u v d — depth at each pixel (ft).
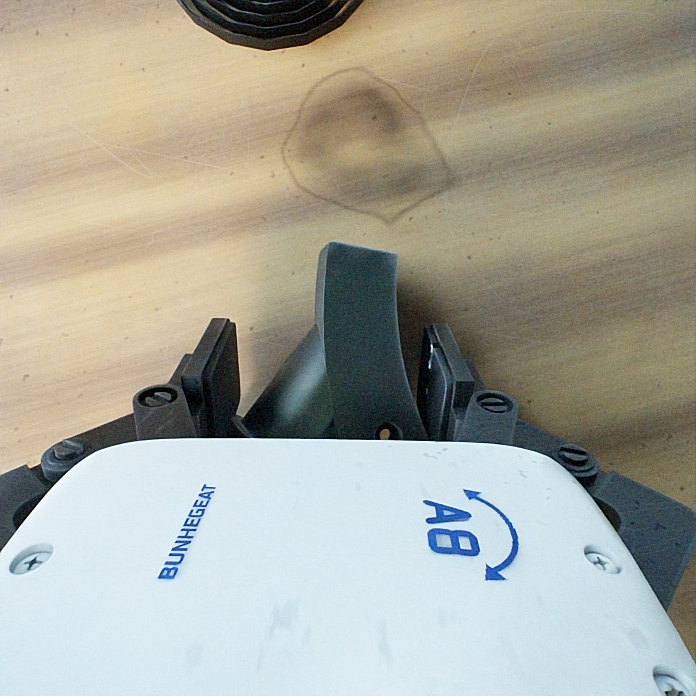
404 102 0.639
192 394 0.427
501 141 0.637
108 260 0.622
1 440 0.608
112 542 0.238
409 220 0.629
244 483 0.278
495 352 0.621
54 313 0.618
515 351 0.621
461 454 0.317
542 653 0.195
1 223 0.624
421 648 0.191
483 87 0.641
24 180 0.627
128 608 0.205
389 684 0.178
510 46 0.645
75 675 0.181
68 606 0.207
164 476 0.283
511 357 0.620
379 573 0.222
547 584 0.226
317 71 0.640
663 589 0.292
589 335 0.623
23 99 0.633
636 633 0.211
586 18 0.648
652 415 0.618
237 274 0.623
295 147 0.634
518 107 0.640
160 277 0.622
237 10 0.622
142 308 0.619
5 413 0.610
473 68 0.642
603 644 0.203
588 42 0.646
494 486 0.287
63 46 0.638
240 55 0.640
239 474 0.286
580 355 0.622
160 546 0.234
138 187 0.628
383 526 0.249
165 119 0.634
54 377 0.613
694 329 0.625
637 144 0.639
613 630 0.210
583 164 0.636
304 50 0.641
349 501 0.266
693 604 0.605
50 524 0.252
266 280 0.623
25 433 0.608
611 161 0.637
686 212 0.634
